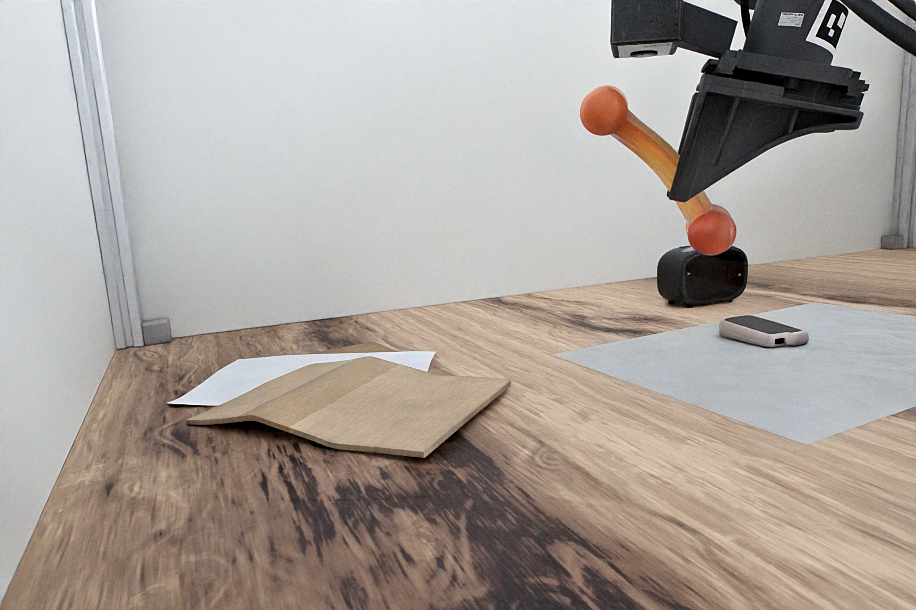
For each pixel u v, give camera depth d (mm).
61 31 645
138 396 554
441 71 870
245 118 780
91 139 693
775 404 456
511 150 932
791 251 1199
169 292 776
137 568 292
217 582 278
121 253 722
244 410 466
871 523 298
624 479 354
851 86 394
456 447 410
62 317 469
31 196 422
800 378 511
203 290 792
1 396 307
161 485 376
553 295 950
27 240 396
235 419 451
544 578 269
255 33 770
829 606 243
